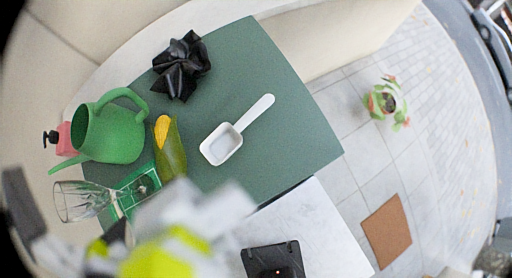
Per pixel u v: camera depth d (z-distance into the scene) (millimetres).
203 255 65
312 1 418
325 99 1243
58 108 321
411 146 1193
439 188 1128
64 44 338
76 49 445
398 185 1143
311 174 320
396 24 871
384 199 1128
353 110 1233
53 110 289
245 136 330
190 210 69
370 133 1207
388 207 1111
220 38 365
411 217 1094
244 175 319
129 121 277
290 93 344
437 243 1023
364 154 1183
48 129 251
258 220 329
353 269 306
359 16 625
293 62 825
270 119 335
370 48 1172
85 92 354
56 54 288
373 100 1048
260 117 336
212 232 77
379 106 1043
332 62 1098
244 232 324
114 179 311
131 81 355
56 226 163
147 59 364
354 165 1170
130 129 277
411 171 1160
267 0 393
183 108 338
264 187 316
